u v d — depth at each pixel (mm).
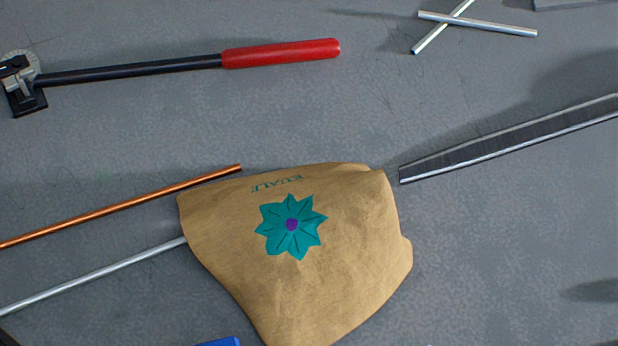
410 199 1043
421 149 1067
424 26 1131
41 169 1047
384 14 1136
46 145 1058
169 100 1084
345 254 963
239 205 974
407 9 1139
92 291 993
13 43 1109
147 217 1028
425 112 1085
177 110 1079
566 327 989
